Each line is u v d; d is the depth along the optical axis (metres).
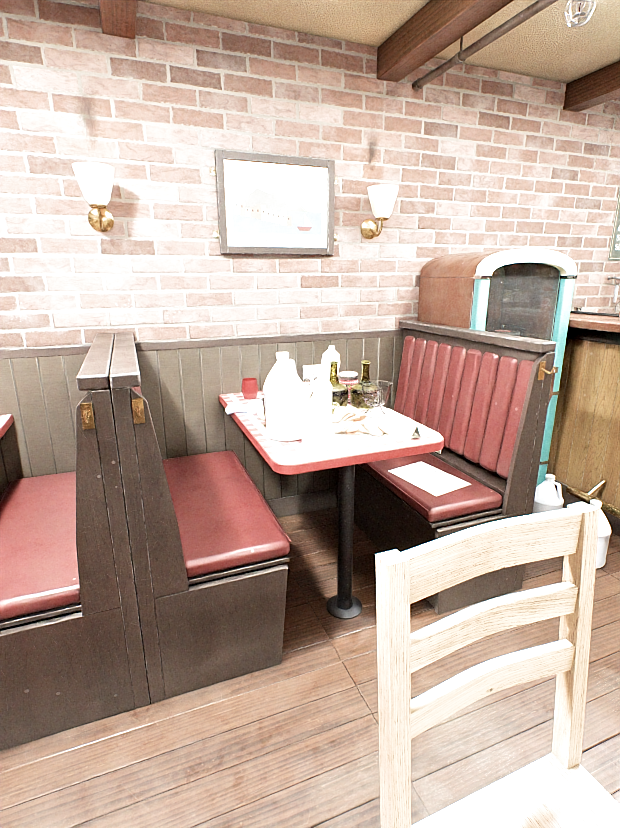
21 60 1.716
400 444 1.619
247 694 1.516
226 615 1.501
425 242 2.520
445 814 0.771
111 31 1.765
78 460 1.211
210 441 2.360
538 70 2.422
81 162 1.698
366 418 1.901
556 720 0.851
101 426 1.210
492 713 1.447
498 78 2.430
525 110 2.535
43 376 2.008
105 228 1.937
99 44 1.786
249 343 2.301
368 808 1.191
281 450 1.568
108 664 1.392
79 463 1.213
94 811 1.186
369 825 1.154
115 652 1.391
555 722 0.854
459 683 0.724
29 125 1.771
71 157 1.848
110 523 1.284
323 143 2.187
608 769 1.282
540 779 0.824
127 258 2.010
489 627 0.736
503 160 2.567
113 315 2.047
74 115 1.817
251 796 1.219
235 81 1.987
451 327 2.207
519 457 1.807
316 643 1.727
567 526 0.752
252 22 1.952
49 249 1.899
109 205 1.937
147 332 2.118
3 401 1.977
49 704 1.356
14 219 1.830
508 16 1.915
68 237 1.914
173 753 1.330
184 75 1.915
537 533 0.737
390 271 2.488
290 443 1.633
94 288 1.995
